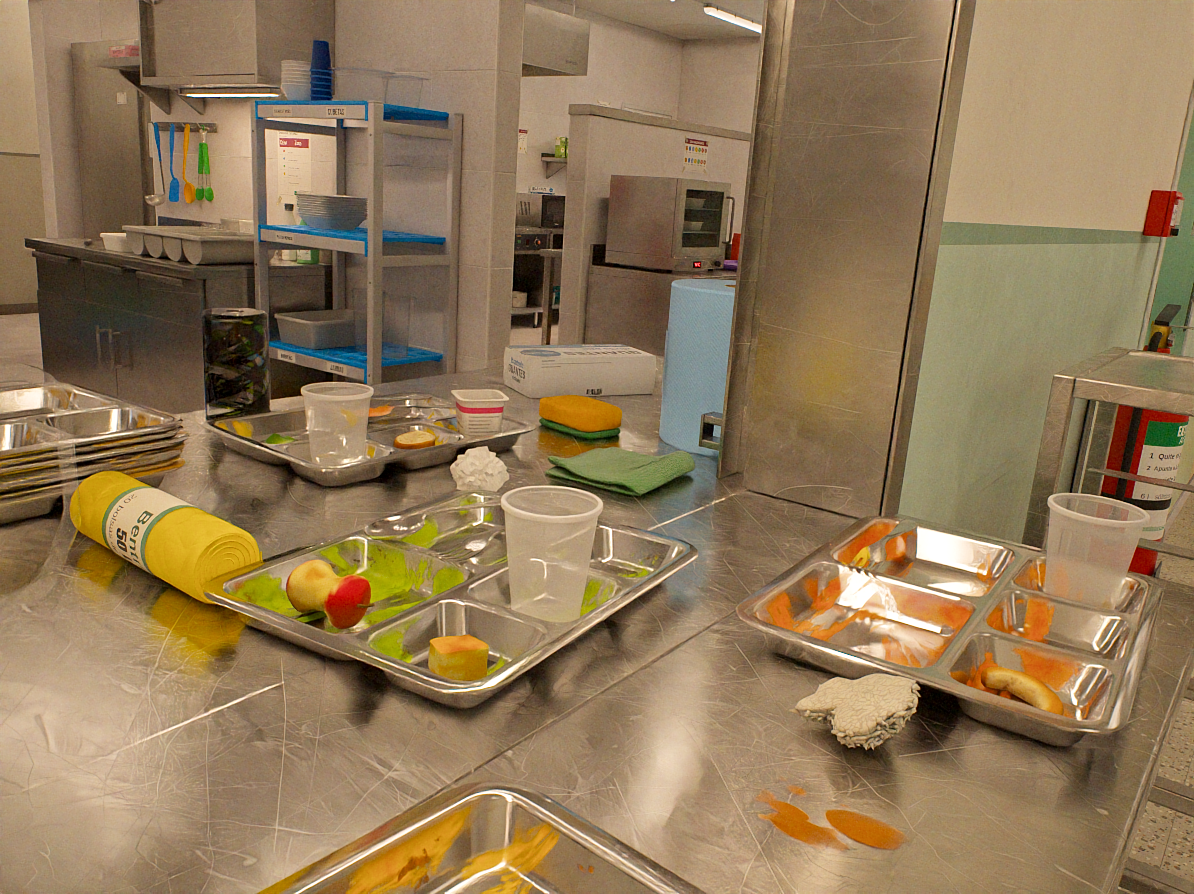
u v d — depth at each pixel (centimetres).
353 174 361.5
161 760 53.5
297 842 47.7
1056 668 67.4
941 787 55.9
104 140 566.6
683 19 950.9
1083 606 76.0
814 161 99.5
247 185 401.5
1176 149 214.3
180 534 71.9
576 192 463.8
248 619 68.5
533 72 837.4
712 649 71.1
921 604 77.3
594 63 961.1
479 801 47.3
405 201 347.3
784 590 75.7
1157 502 183.2
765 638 70.7
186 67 362.0
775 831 51.0
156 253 352.0
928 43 90.9
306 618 71.6
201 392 343.7
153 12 368.8
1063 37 122.3
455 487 104.7
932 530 92.0
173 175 424.8
